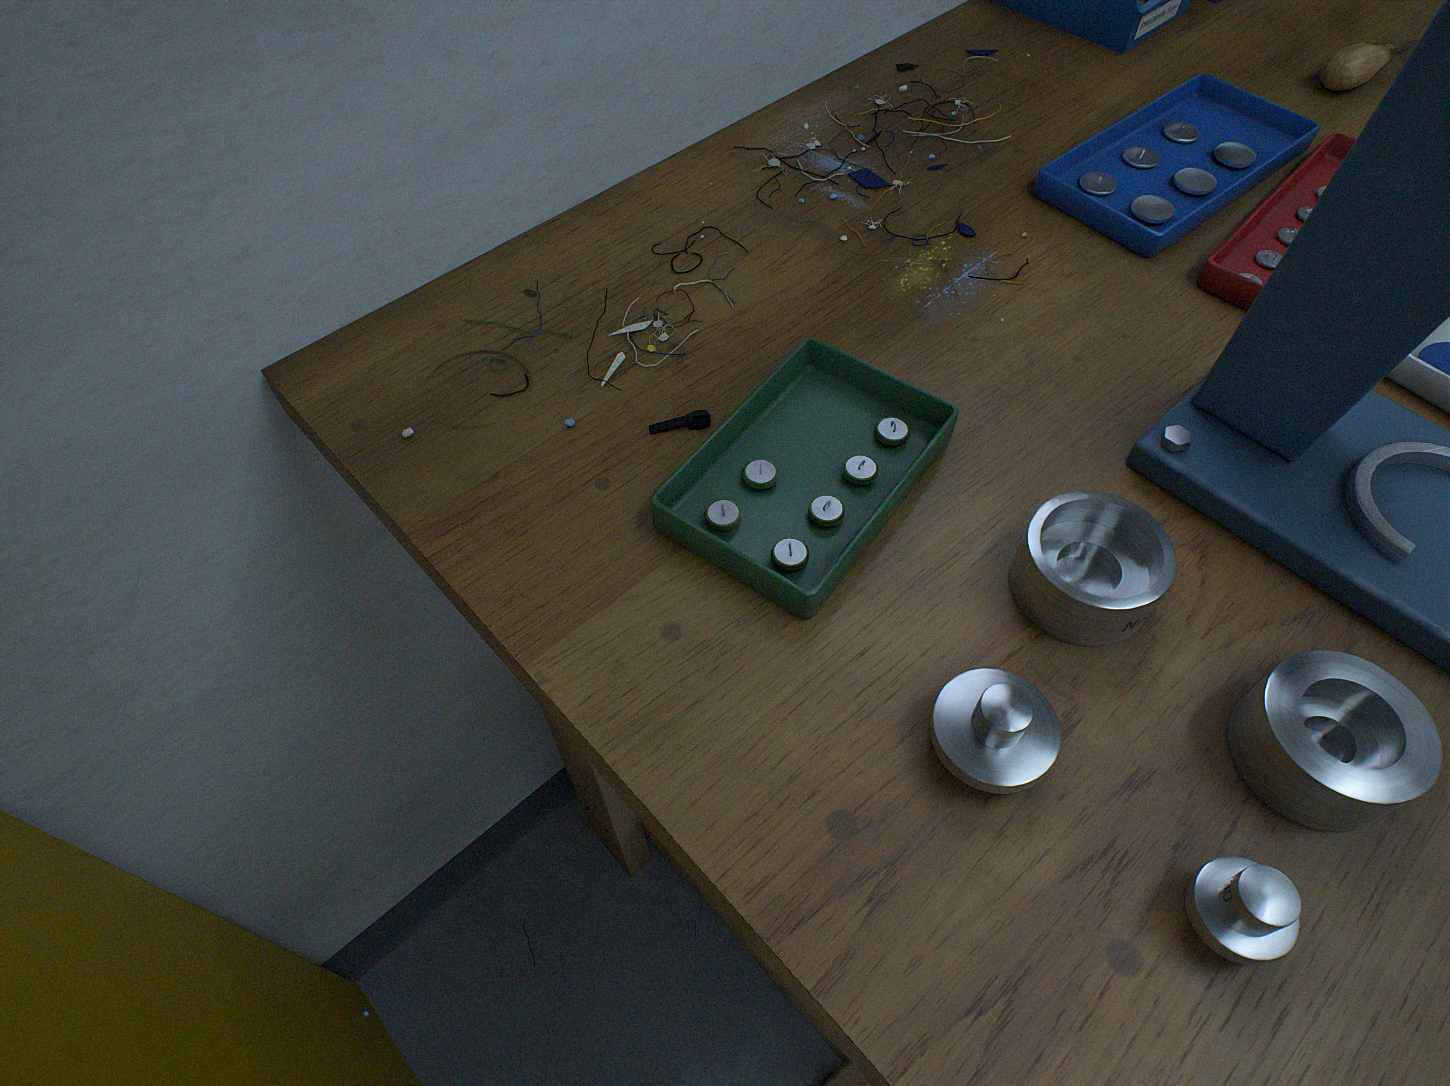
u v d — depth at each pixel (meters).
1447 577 0.426
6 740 0.584
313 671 0.751
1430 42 0.327
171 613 0.613
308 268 0.529
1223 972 0.348
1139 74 0.729
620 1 0.564
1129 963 0.350
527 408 0.524
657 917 1.210
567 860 1.255
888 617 0.440
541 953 1.186
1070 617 0.415
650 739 0.405
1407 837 0.376
